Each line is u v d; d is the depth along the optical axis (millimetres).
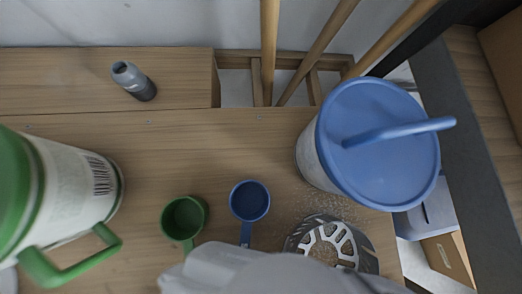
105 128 227
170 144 235
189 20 250
